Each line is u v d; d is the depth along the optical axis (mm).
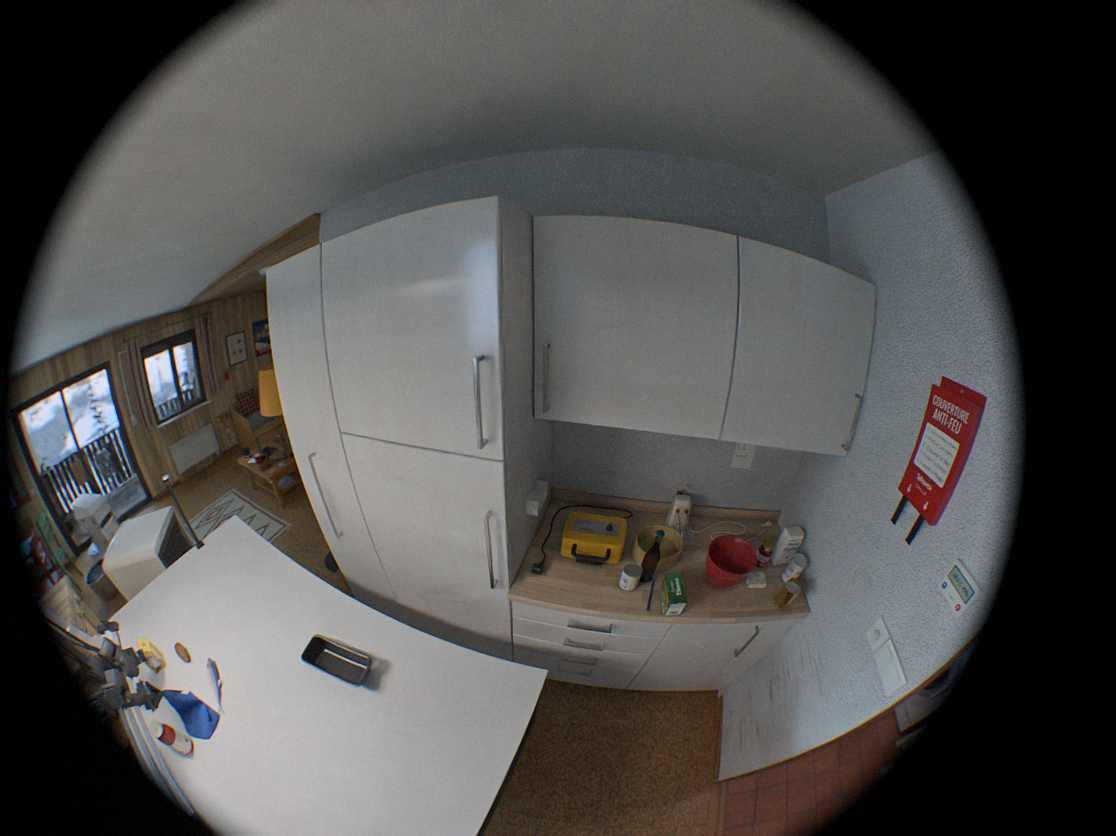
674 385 857
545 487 1155
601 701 1190
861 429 603
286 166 647
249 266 1968
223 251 1247
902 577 273
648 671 1049
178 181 338
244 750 281
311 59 203
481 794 380
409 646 858
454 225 635
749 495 1200
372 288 762
